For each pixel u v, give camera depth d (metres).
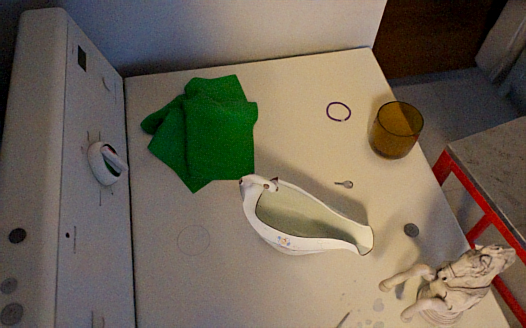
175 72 0.921
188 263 0.691
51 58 0.686
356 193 0.769
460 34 2.407
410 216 0.747
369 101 0.890
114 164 0.689
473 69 2.254
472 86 2.192
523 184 0.790
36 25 0.728
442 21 2.464
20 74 0.666
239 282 0.676
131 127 0.838
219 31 0.922
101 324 0.559
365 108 0.879
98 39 0.881
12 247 0.514
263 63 0.943
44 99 0.640
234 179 0.778
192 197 0.757
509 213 0.756
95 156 0.659
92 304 0.555
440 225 0.739
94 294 0.566
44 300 0.484
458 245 0.720
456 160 0.826
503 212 0.757
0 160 0.586
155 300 0.659
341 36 1.000
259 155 0.809
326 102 0.885
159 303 0.656
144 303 0.656
